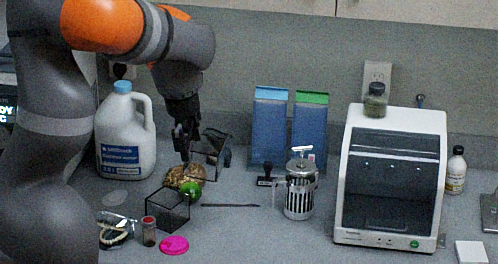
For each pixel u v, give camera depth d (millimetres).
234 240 2315
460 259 2240
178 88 2032
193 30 1923
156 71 2012
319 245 2304
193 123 2163
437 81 2537
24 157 1691
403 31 2481
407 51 2508
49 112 1647
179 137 2087
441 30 2463
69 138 1672
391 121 2323
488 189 2537
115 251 2267
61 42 1620
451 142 2601
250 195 2490
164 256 2254
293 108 2517
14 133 1697
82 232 1720
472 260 2238
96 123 2466
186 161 2147
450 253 2286
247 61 2599
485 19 2077
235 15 2536
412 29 2474
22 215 1701
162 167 2603
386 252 2284
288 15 2511
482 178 2585
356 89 2588
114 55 1732
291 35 2539
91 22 1581
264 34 2550
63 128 1660
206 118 2689
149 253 2263
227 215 2408
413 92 2565
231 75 2629
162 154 2663
